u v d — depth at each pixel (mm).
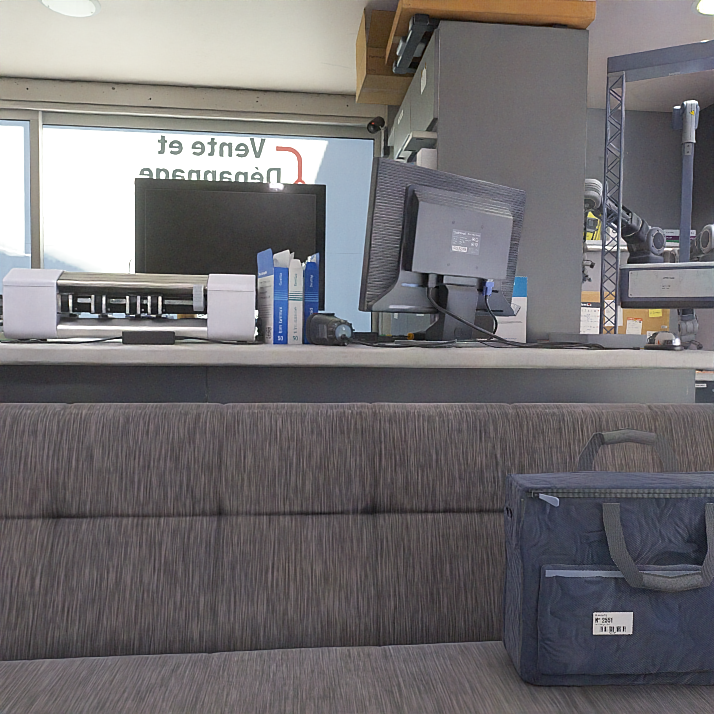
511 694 853
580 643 848
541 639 853
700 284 2085
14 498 1015
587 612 844
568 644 848
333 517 1062
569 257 1978
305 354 1217
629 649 848
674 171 3394
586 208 2354
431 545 1063
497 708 821
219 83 3061
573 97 1956
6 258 3092
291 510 1055
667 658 854
